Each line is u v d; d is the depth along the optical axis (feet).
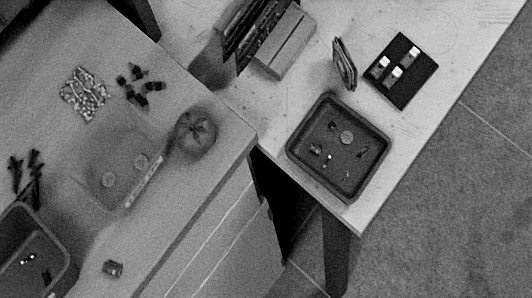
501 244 5.907
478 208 6.022
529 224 5.938
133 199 3.157
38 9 3.634
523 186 6.045
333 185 3.578
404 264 5.931
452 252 5.924
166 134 3.342
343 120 3.689
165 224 3.201
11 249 3.187
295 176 3.638
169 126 3.354
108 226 3.224
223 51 3.670
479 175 6.113
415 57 3.721
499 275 5.828
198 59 3.900
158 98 3.406
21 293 3.152
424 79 3.698
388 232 6.030
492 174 6.104
